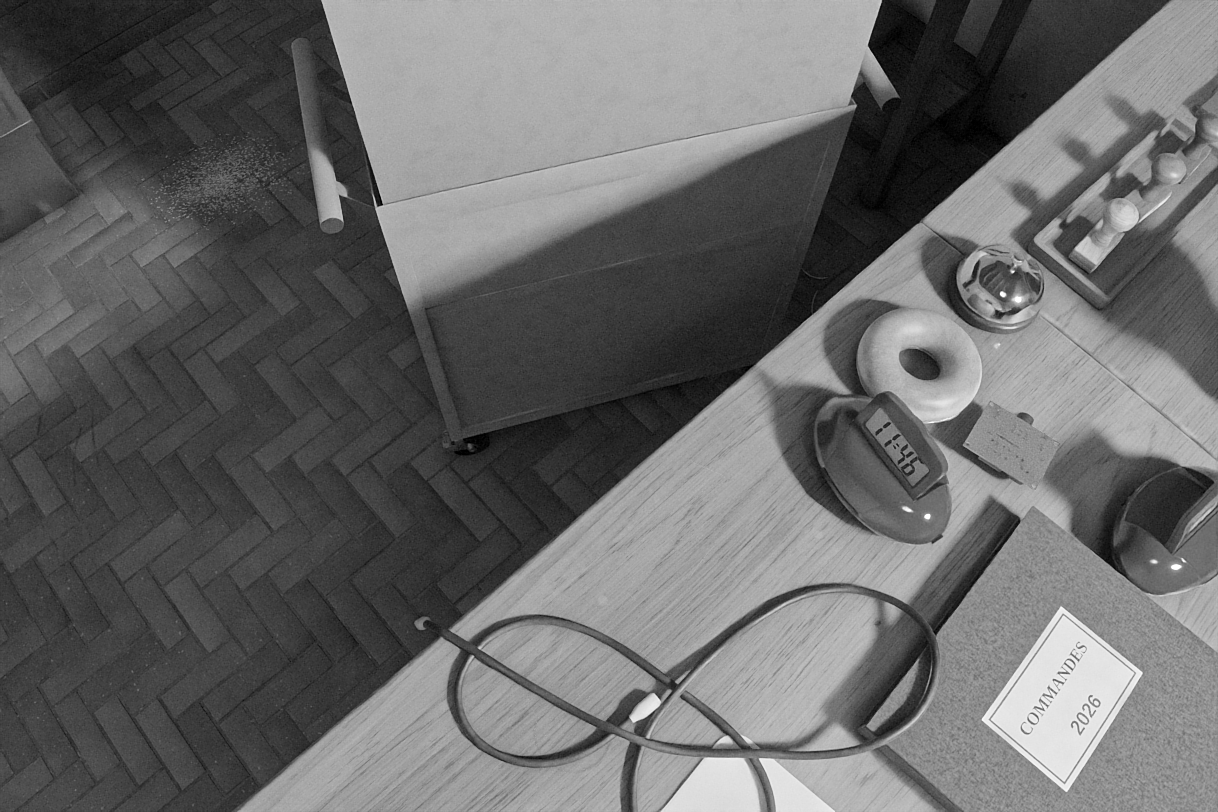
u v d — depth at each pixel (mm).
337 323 1868
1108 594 657
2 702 1516
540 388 1586
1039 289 765
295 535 1663
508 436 1755
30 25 2300
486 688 653
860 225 1988
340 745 634
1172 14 991
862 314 798
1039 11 1824
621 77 994
